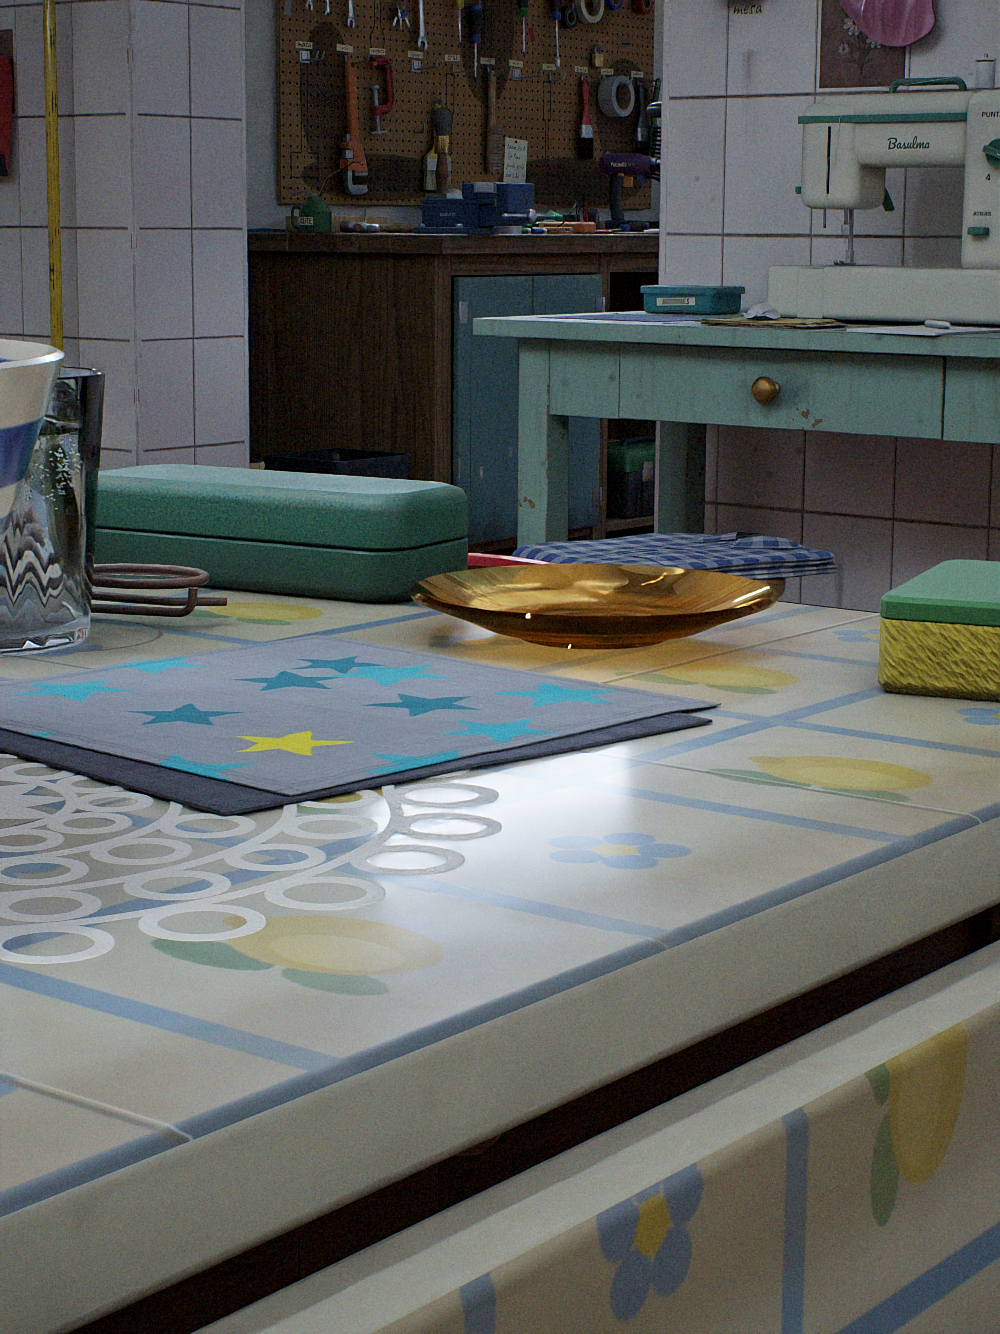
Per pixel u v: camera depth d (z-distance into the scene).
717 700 0.739
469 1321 0.402
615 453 6.477
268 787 0.609
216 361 4.687
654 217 7.433
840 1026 0.532
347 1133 0.418
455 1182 0.579
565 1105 0.611
